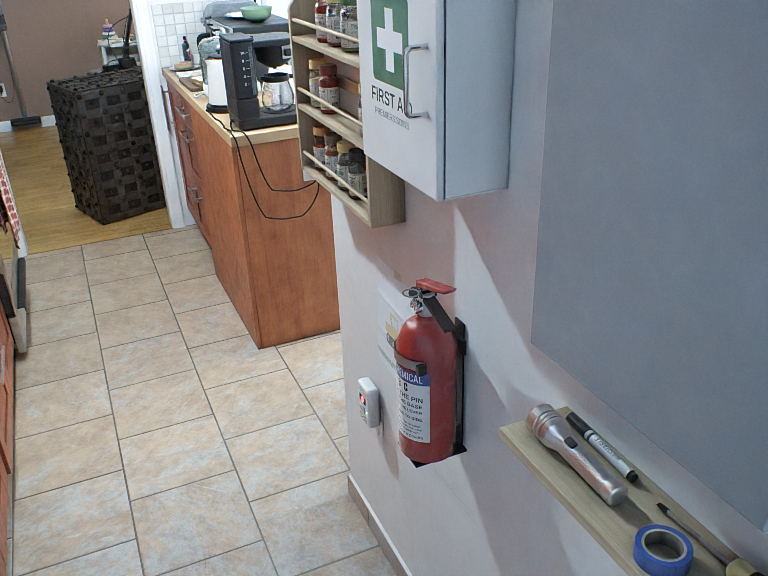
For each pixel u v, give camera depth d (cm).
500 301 117.6
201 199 381.0
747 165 56.2
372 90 116.3
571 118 74.6
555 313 84.9
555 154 78.3
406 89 97.5
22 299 315.3
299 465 244.5
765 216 55.7
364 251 172.1
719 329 62.4
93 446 257.6
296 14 162.0
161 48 393.2
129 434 262.9
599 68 69.1
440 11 92.4
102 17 653.0
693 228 62.7
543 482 94.0
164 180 423.3
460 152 102.0
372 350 182.5
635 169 67.6
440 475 158.3
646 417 73.8
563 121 75.9
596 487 88.7
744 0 53.4
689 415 68.1
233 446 254.6
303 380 289.0
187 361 304.7
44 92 658.9
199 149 338.6
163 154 415.8
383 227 157.7
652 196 66.3
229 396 281.3
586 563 110.7
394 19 103.6
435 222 133.4
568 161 76.5
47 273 387.1
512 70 100.0
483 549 145.5
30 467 248.9
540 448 98.0
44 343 322.7
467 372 134.7
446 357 127.4
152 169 454.4
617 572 103.5
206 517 225.0
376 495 207.1
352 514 223.8
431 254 138.0
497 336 121.1
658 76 62.6
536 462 95.6
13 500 235.1
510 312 115.5
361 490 220.8
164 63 396.9
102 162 432.7
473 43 96.0
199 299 353.9
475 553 149.7
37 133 648.4
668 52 61.0
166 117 405.1
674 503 88.2
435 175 102.4
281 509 226.8
